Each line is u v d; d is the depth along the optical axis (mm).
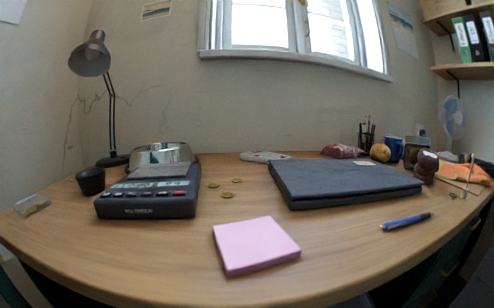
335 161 447
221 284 133
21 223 129
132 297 103
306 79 675
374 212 232
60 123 485
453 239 225
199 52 577
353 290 122
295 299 115
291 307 116
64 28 339
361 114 734
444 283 474
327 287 121
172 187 270
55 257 109
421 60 670
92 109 608
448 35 450
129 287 112
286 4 701
